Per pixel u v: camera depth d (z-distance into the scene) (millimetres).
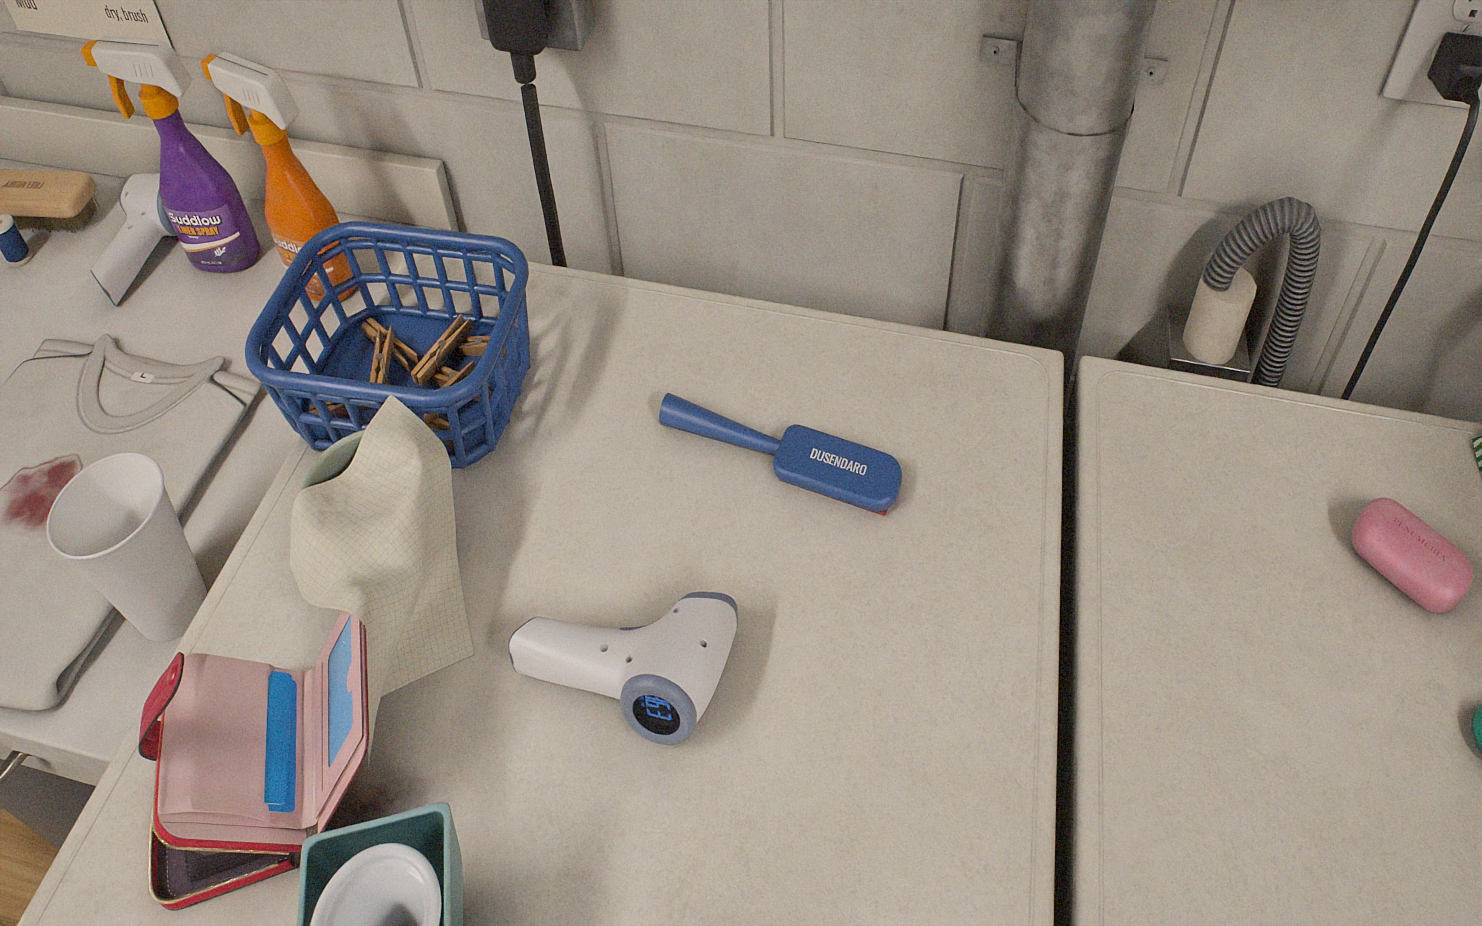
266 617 770
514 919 641
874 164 1022
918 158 1009
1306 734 711
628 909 644
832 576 790
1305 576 788
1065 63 789
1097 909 643
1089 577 788
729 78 995
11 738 816
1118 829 672
